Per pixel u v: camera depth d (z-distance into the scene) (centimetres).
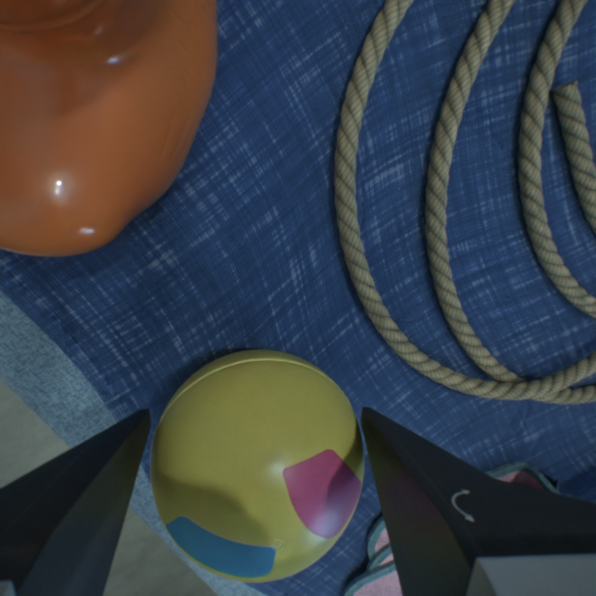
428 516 7.1
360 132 12.9
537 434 18.7
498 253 15.4
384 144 13.2
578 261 16.3
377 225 14.0
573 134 13.9
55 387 13.2
